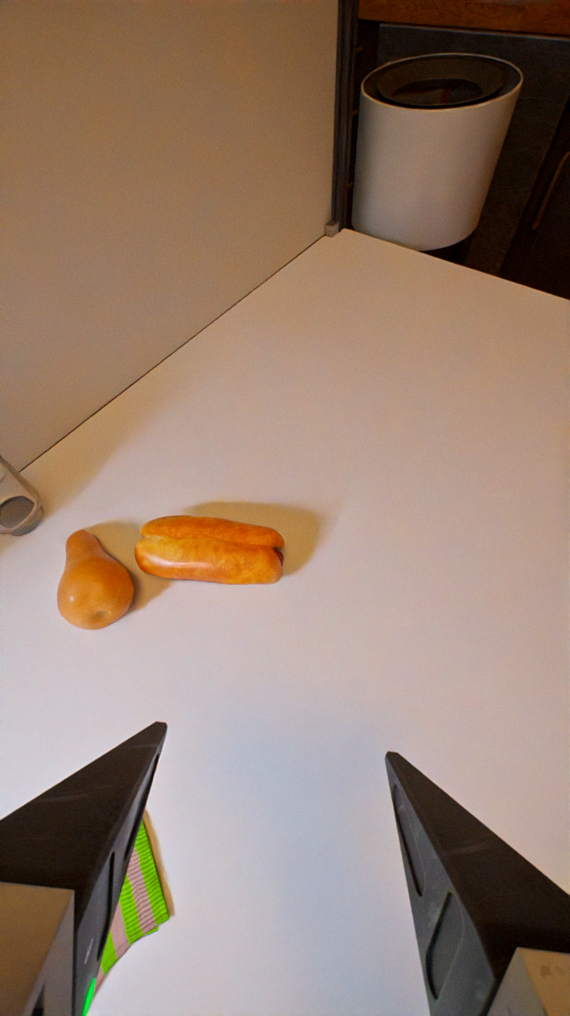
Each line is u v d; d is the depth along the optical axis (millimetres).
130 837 98
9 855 74
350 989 268
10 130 340
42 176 373
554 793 309
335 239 714
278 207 609
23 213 376
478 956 72
